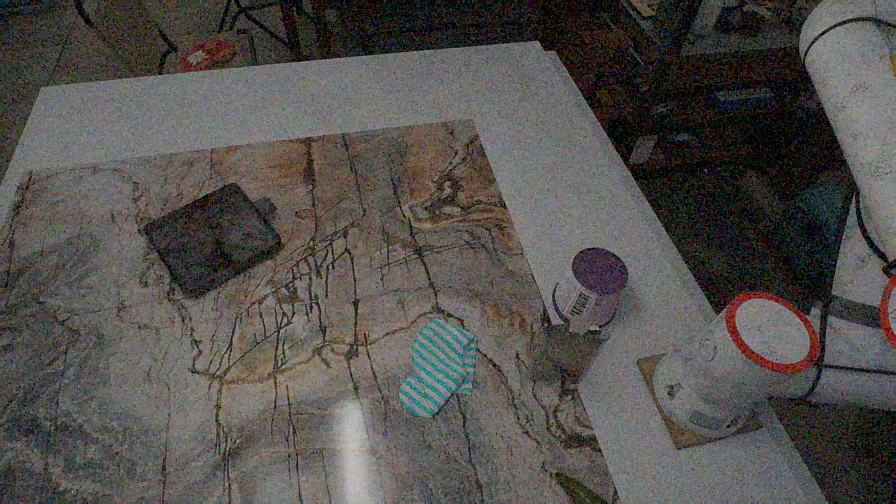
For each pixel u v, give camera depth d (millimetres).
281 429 758
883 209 440
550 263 966
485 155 1136
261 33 3024
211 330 850
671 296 933
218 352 827
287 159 1102
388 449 748
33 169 1054
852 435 1710
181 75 1268
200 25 3052
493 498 714
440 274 939
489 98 1263
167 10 3141
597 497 692
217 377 801
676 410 764
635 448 765
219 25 3059
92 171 1056
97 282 895
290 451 739
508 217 1029
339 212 1018
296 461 732
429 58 1356
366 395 795
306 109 1207
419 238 987
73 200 1007
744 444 775
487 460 744
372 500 705
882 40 518
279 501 699
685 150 2304
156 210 1000
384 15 2368
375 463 735
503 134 1184
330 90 1255
